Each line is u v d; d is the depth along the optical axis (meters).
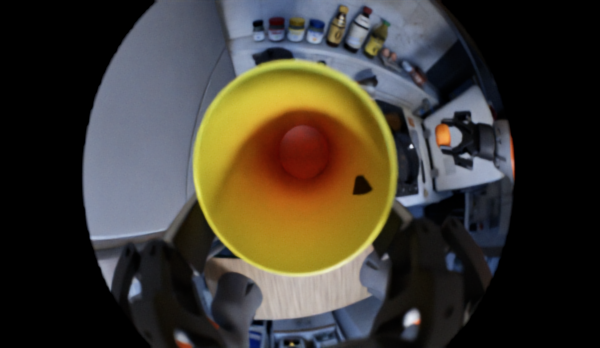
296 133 0.159
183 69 0.153
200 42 0.167
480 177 0.202
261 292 0.499
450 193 0.595
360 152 0.065
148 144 0.113
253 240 0.066
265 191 0.107
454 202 0.912
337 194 0.095
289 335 0.720
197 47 0.166
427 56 0.302
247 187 0.088
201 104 0.261
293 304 0.508
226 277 0.466
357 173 0.073
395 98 0.588
